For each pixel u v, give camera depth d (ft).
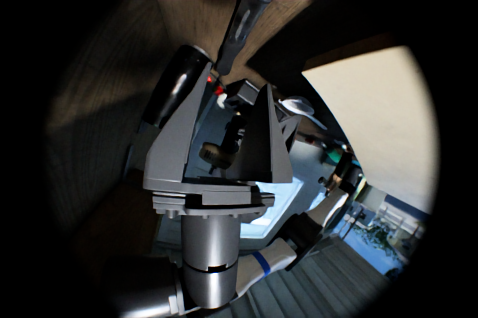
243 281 0.422
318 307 2.714
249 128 0.360
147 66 0.654
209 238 0.254
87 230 0.439
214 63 0.832
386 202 11.254
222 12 0.331
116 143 0.731
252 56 0.565
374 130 0.262
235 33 0.368
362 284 4.213
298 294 3.249
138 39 0.408
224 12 0.329
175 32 0.552
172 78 0.686
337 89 0.242
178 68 0.676
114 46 0.304
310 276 4.430
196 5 0.317
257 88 0.900
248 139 0.361
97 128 0.458
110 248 0.467
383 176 0.455
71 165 0.328
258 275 0.482
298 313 2.407
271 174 0.258
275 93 0.865
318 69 0.224
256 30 0.373
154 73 0.810
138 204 0.943
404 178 0.308
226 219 0.277
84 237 0.393
